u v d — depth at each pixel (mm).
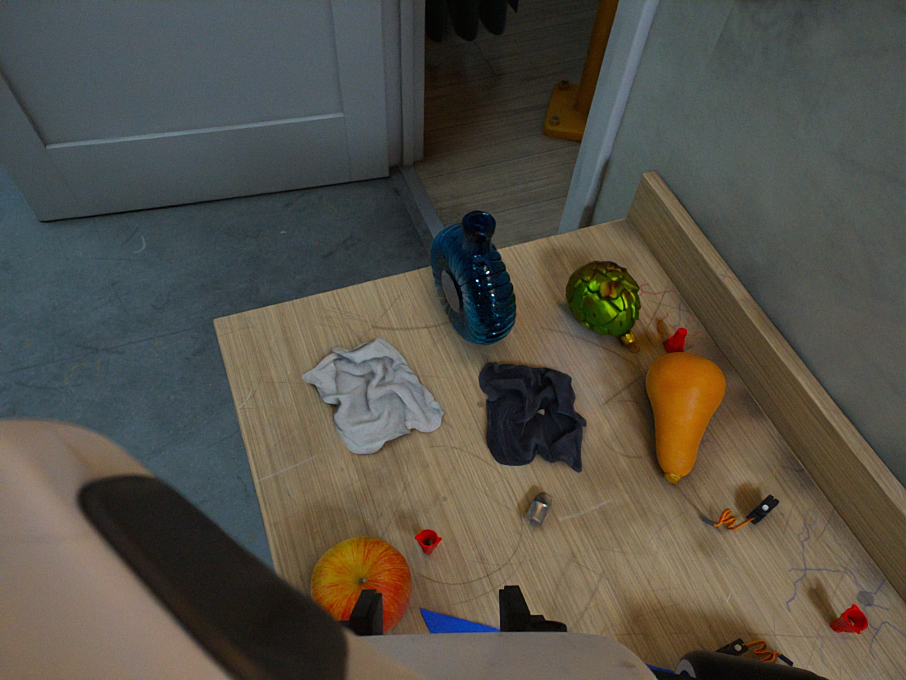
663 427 663
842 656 594
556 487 662
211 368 1704
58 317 1769
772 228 655
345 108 1833
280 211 1985
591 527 643
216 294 1823
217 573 75
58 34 1545
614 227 842
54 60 1588
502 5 2062
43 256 1870
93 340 1736
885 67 513
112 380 1679
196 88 1711
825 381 649
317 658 68
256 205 1994
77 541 63
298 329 749
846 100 548
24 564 62
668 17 712
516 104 2264
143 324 1766
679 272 779
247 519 1508
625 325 726
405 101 1906
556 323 764
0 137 1697
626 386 724
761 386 704
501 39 2440
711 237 741
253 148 1872
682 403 656
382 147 1967
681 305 782
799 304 651
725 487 668
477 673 157
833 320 619
